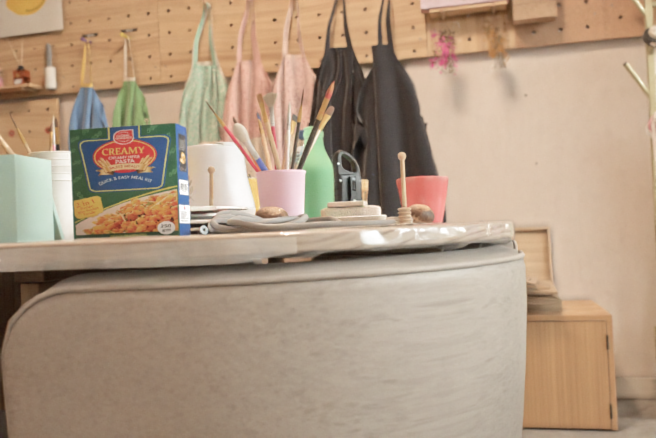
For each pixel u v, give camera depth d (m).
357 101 2.781
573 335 2.309
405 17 2.845
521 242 2.761
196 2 3.055
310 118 2.848
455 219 2.835
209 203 1.071
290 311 0.552
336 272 0.562
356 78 2.823
